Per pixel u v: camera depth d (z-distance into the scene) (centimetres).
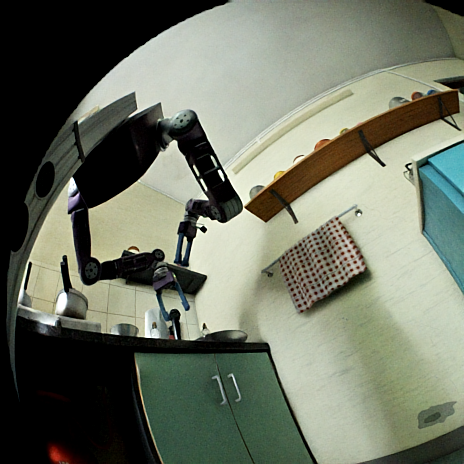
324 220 103.9
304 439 91.4
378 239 90.4
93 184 22.6
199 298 142.0
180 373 56.7
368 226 93.3
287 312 105.1
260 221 124.6
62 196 37.4
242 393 75.9
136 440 41.3
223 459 51.6
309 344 97.4
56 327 20.0
